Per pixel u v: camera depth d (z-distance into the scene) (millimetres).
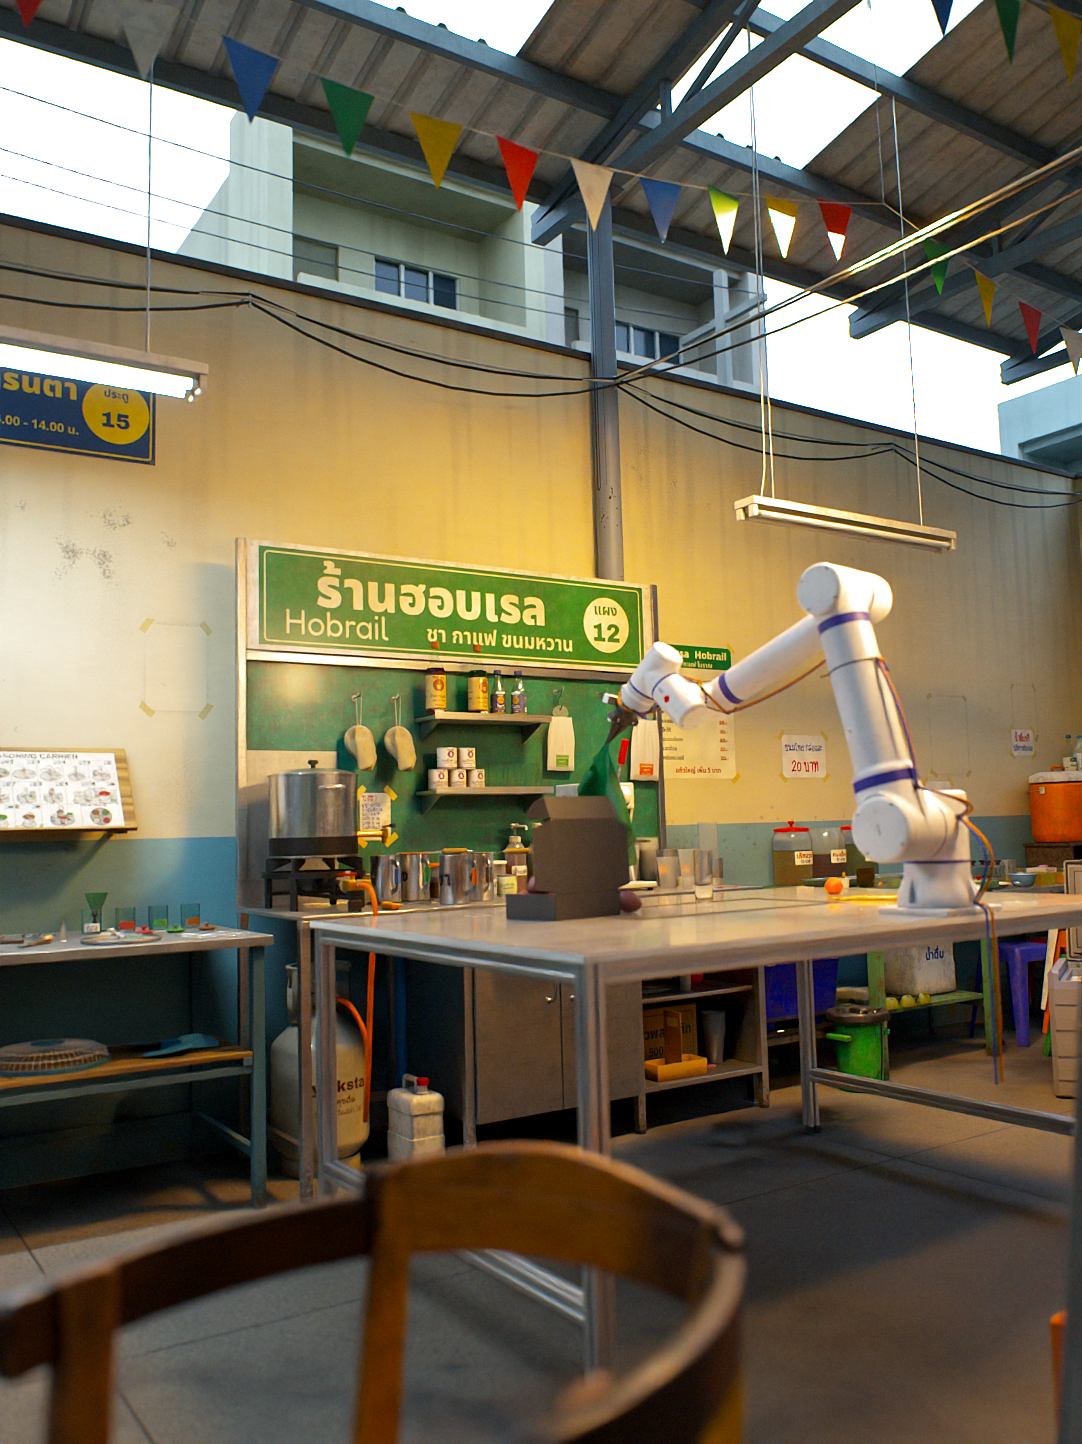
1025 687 6900
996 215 6240
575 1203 1138
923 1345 2423
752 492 5819
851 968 5881
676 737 5399
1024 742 6842
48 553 3967
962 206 6402
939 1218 3201
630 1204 1101
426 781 4520
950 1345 2418
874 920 2725
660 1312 2636
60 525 3997
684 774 5404
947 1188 3461
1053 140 5976
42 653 3926
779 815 5709
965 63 5410
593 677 4979
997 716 6726
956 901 2815
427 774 4525
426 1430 2135
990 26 5190
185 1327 2616
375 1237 1188
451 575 4656
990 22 5167
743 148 5702
